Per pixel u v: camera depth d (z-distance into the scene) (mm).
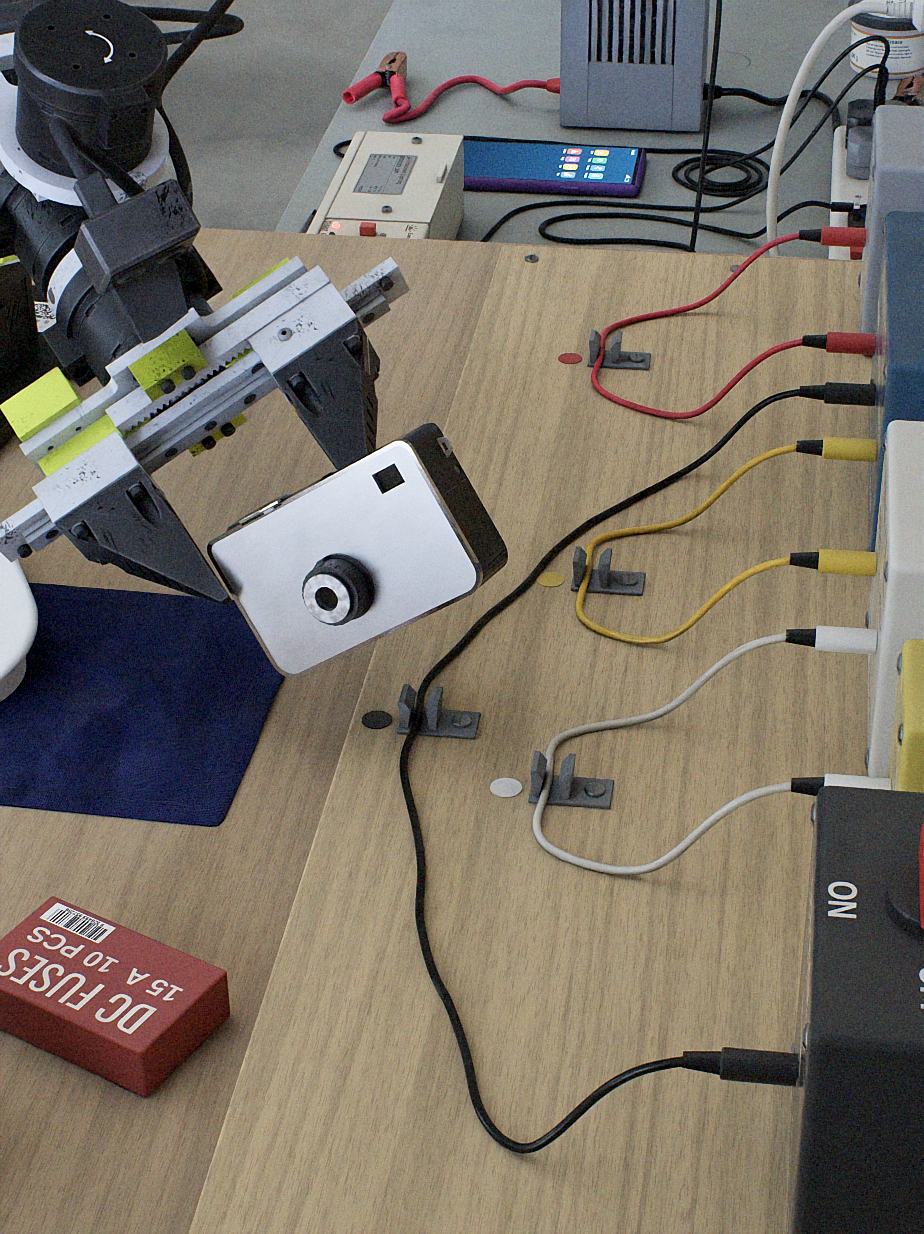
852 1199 690
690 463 1177
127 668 1049
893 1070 661
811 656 1031
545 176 1752
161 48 966
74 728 1012
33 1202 786
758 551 1106
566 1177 776
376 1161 783
